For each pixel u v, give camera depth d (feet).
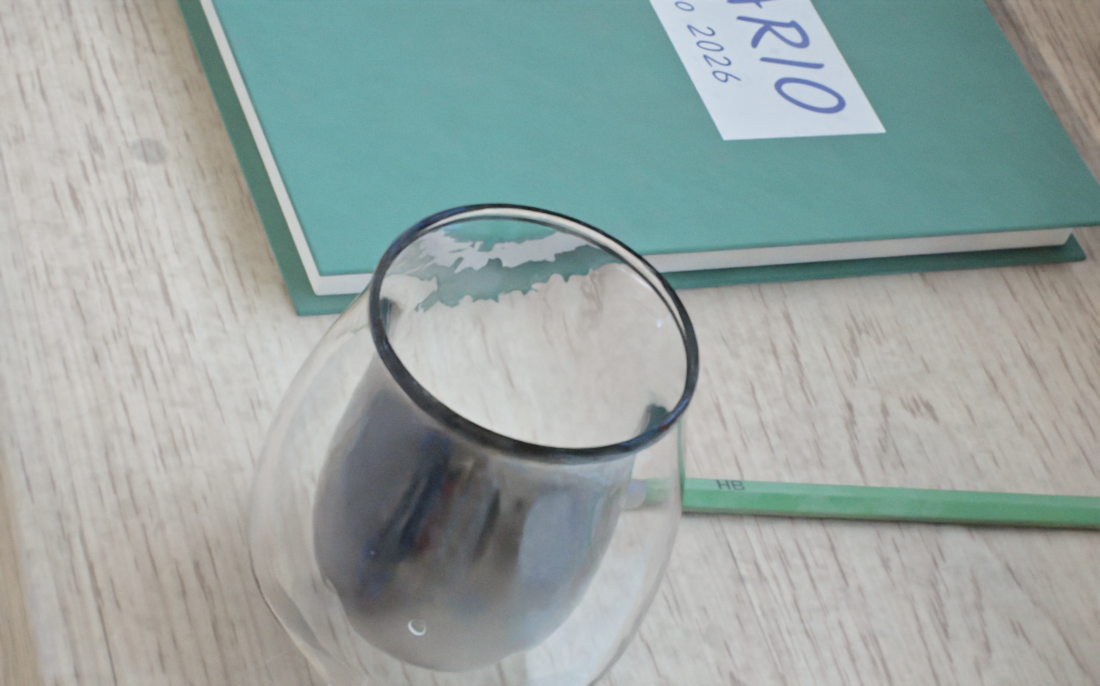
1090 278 2.332
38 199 2.063
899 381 2.184
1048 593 2.072
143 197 2.094
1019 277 2.308
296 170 2.067
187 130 2.156
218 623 1.846
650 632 1.942
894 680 1.973
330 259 2.014
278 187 2.116
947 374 2.204
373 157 2.099
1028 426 2.189
